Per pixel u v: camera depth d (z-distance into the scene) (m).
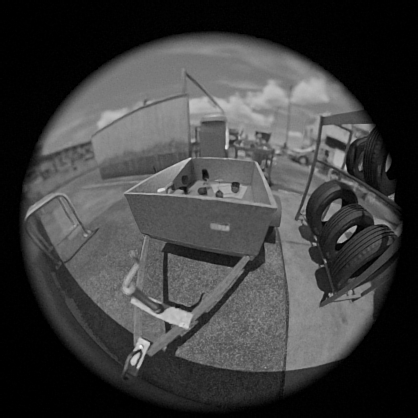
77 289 0.650
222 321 0.653
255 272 0.951
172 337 0.384
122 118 2.359
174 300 0.772
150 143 2.848
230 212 0.589
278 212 0.963
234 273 0.662
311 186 2.798
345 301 0.531
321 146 5.099
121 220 1.565
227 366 0.397
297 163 6.568
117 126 2.545
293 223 1.449
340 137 7.514
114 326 0.519
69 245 1.083
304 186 2.713
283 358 0.377
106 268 0.918
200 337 0.563
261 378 0.301
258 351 0.456
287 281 0.842
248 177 1.581
